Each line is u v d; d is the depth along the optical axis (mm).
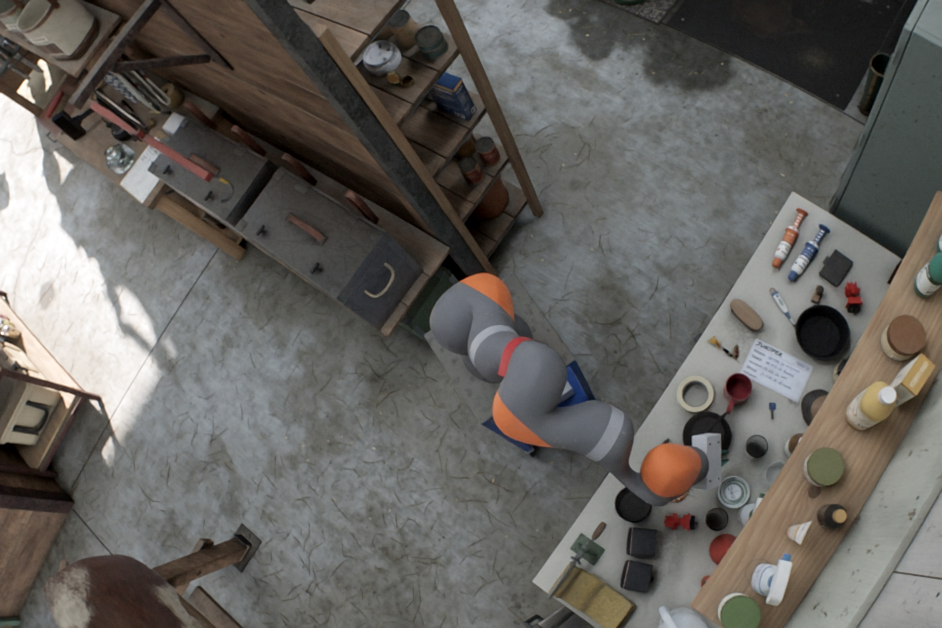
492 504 3161
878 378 1522
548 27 3499
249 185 2594
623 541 2125
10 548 3453
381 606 3208
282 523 3397
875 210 1977
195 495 3546
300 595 3314
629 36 3377
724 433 2022
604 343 3155
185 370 3686
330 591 3280
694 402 2140
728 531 2053
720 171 3148
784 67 3138
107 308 3915
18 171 4415
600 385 3130
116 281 3931
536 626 2042
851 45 3067
